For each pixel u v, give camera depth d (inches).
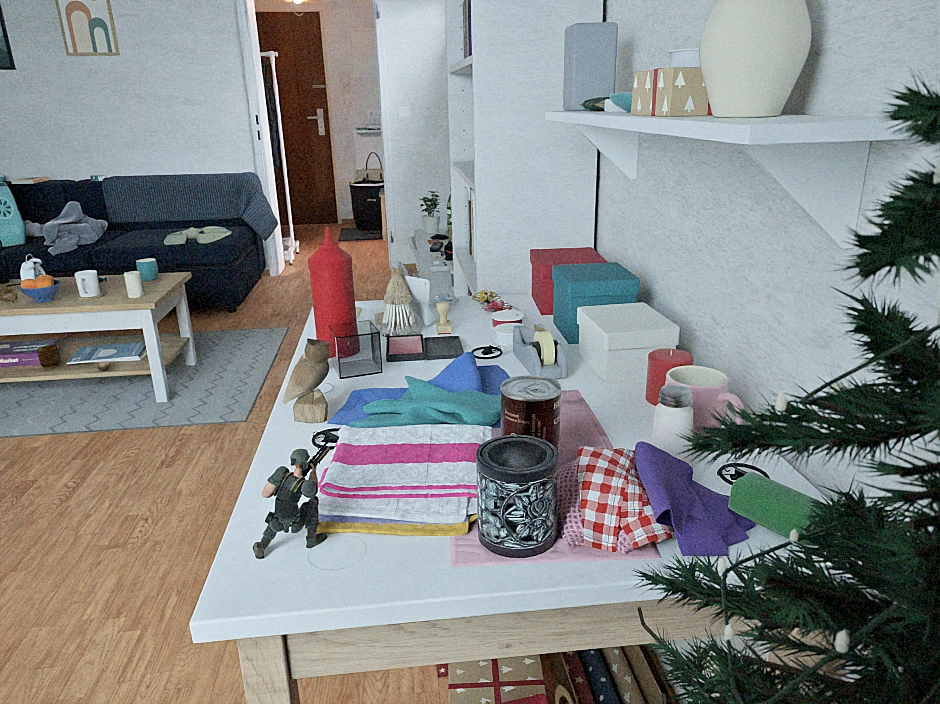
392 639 28.85
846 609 10.86
